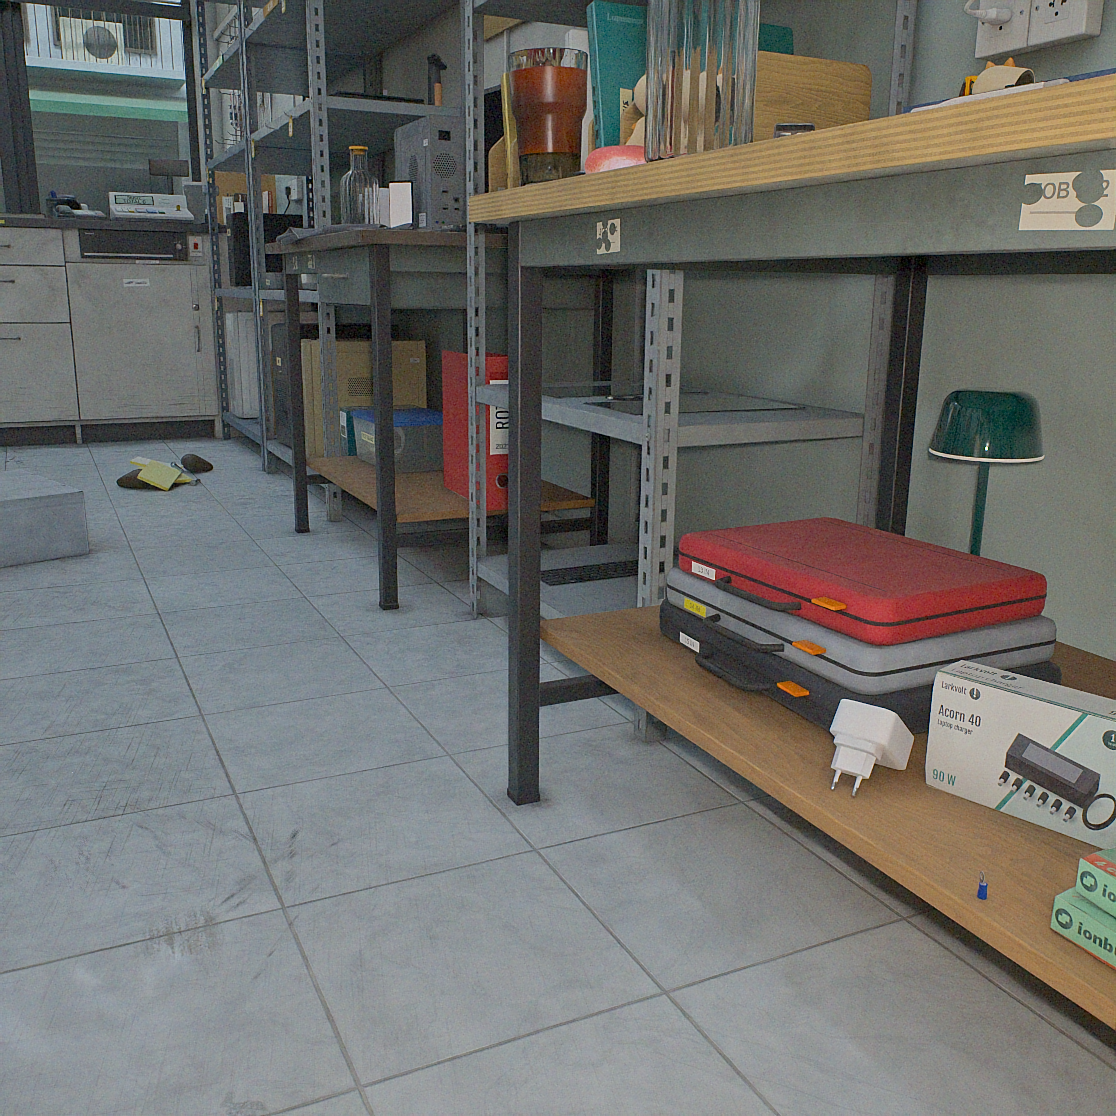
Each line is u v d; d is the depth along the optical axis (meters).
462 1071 0.933
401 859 1.278
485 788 1.462
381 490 2.200
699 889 1.222
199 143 6.508
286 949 1.102
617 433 1.610
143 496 3.440
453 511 2.284
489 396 2.045
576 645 1.301
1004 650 1.079
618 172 0.958
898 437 1.562
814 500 1.865
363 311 4.216
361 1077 0.925
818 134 0.718
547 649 2.029
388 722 1.679
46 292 4.347
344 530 2.997
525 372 1.284
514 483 1.322
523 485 1.316
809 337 1.837
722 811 1.406
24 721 1.665
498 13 1.971
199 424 4.776
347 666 1.924
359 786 1.463
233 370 4.431
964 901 0.763
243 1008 1.011
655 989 1.046
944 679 0.915
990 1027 0.998
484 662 1.954
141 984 1.044
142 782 1.467
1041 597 1.106
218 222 4.966
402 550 2.778
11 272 4.278
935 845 0.840
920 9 1.551
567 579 2.047
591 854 1.295
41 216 4.303
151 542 2.829
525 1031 0.985
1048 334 1.408
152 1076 0.923
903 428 1.562
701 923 1.156
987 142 0.596
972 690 0.897
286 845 1.306
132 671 1.886
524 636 1.362
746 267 1.415
